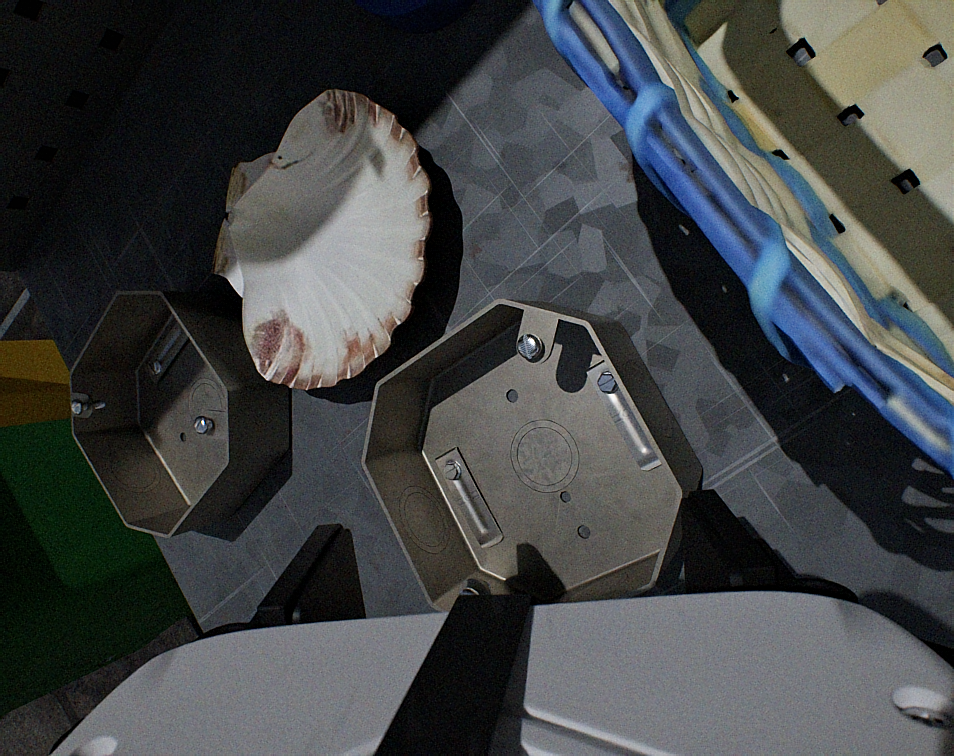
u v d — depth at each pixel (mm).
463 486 268
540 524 256
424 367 249
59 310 393
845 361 96
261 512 328
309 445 310
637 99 108
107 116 355
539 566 258
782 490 217
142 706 75
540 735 61
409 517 252
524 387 254
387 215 268
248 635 86
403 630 82
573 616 81
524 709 65
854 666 66
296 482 316
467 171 259
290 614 119
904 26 188
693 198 105
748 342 217
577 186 239
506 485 262
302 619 120
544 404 251
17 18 288
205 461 342
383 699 69
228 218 286
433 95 263
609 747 60
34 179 362
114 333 326
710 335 223
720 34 206
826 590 107
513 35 245
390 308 261
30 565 848
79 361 325
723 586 117
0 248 391
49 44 305
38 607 827
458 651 73
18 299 1917
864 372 96
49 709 2047
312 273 295
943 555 197
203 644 85
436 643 75
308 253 294
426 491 269
